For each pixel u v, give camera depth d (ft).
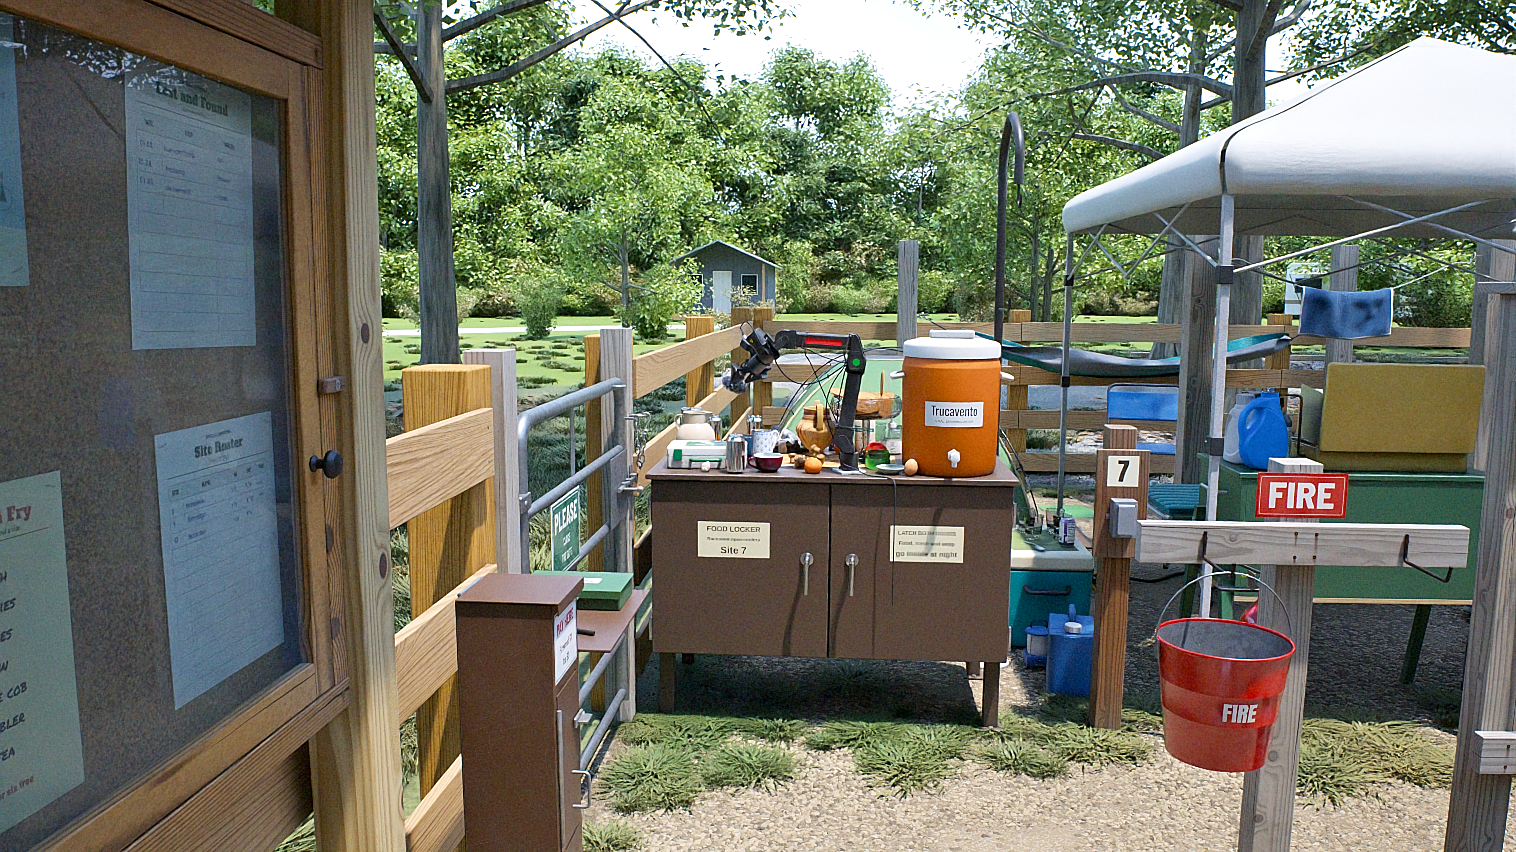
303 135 3.962
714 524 11.688
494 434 7.379
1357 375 11.277
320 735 4.462
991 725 11.920
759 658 14.288
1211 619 7.566
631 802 10.146
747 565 11.718
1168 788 10.476
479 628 5.271
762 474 11.628
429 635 6.043
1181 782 10.613
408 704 5.749
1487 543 7.704
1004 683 13.351
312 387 4.077
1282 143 10.623
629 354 11.601
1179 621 7.551
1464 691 7.945
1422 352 85.456
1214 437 11.054
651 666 13.791
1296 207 18.309
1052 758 11.017
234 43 3.483
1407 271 100.396
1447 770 10.661
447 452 6.292
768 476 11.535
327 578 4.217
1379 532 7.472
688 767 10.898
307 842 8.864
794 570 11.683
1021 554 14.471
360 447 4.319
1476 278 19.050
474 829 5.412
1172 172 12.280
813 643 11.770
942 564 11.546
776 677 13.331
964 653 11.650
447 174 37.703
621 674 11.727
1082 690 12.773
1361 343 25.730
